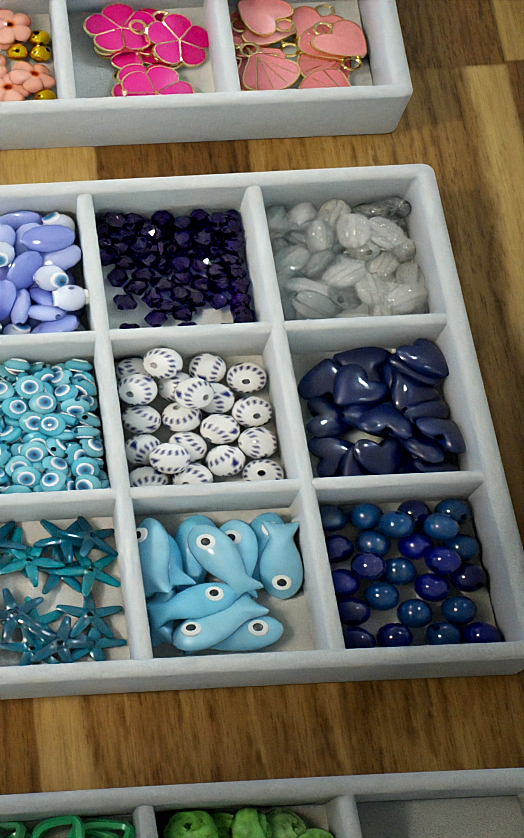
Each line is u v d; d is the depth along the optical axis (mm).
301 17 476
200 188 436
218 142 465
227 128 458
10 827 386
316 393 428
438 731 401
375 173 436
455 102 471
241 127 458
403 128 467
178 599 401
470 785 375
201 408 425
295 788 374
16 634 406
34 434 418
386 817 390
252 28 470
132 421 421
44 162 463
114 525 414
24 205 439
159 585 400
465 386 413
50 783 396
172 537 412
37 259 433
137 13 472
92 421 419
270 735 401
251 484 404
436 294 428
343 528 417
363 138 466
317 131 462
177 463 411
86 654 404
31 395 421
